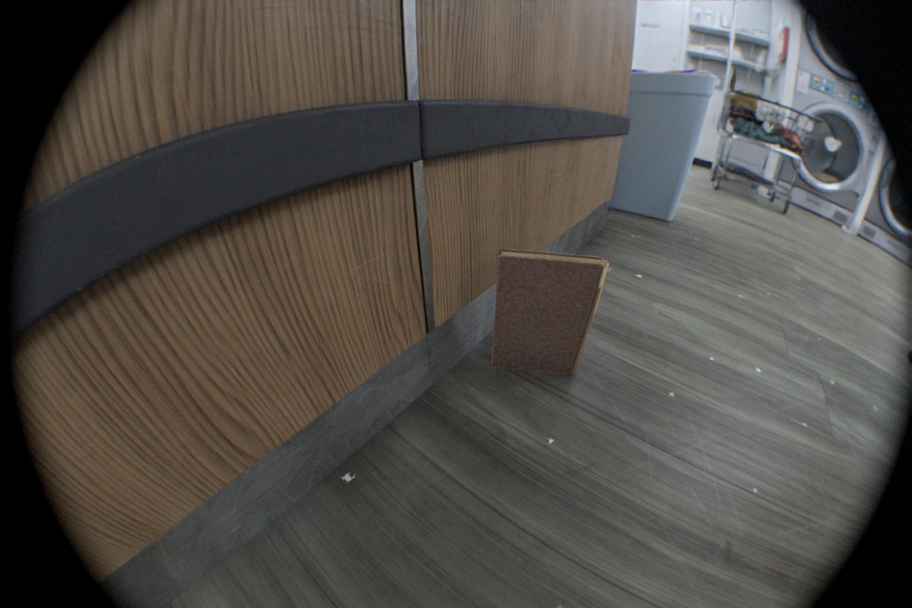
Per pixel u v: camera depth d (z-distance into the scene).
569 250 0.709
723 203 1.367
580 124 0.451
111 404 0.115
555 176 0.483
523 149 0.373
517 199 0.411
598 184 0.705
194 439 0.170
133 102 0.081
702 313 0.552
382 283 0.274
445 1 0.189
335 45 0.150
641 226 0.951
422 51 0.200
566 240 0.663
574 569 0.232
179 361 0.150
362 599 0.211
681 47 2.365
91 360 0.102
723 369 0.426
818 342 0.456
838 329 0.486
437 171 0.272
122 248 0.097
